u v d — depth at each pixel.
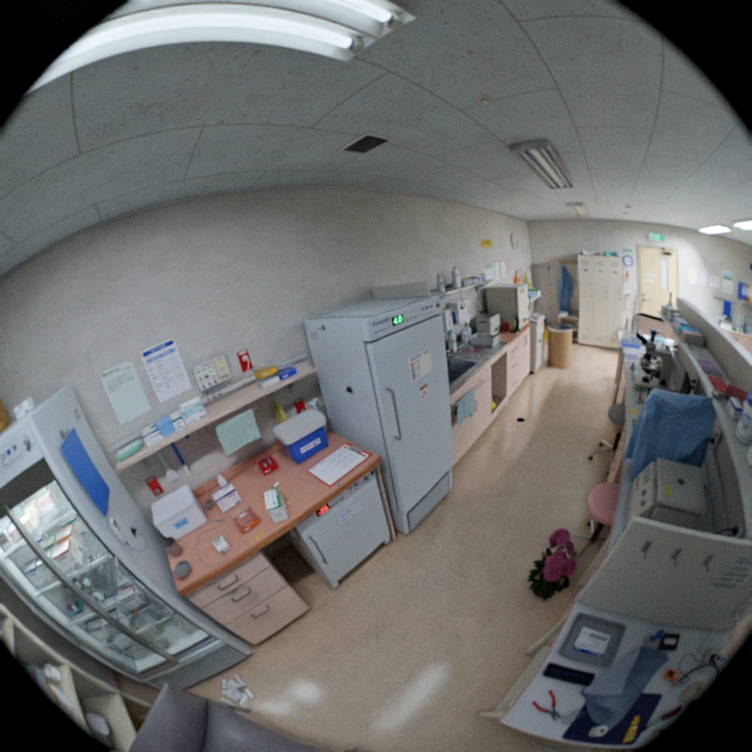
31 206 0.258
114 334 0.989
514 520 1.808
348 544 1.536
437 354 1.708
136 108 0.282
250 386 1.570
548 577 1.022
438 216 2.590
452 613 1.276
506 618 1.138
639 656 0.254
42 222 0.390
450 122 0.890
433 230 2.565
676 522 0.538
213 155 0.783
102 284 0.884
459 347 3.007
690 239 2.195
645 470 0.825
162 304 1.153
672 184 0.889
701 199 0.815
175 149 0.605
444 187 2.129
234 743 0.300
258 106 0.563
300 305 1.748
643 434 0.870
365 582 1.607
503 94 0.594
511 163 1.429
